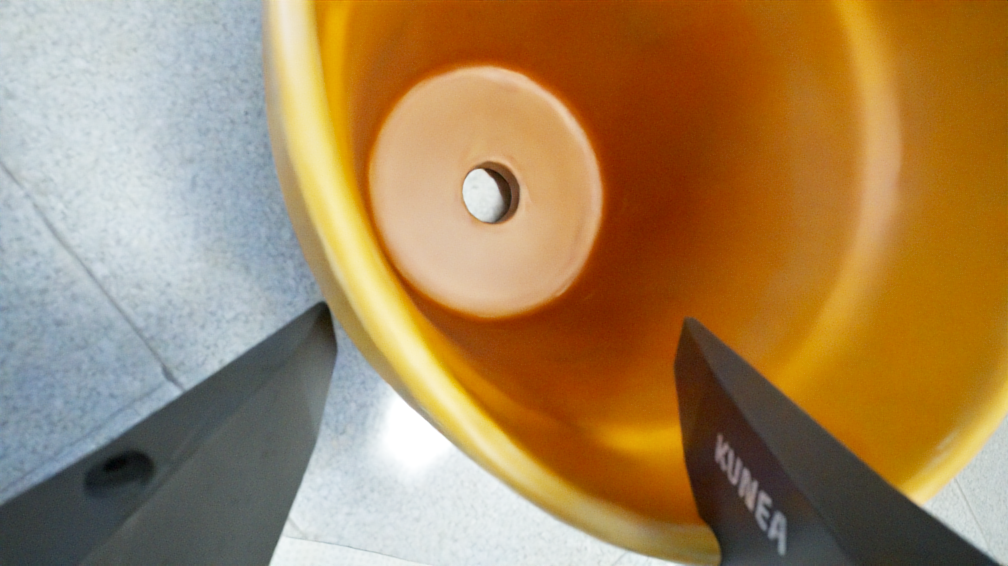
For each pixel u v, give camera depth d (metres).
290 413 0.084
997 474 0.307
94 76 0.167
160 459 0.063
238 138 0.180
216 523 0.070
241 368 0.079
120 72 0.169
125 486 0.059
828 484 0.062
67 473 0.061
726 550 0.079
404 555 0.196
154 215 0.171
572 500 0.073
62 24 0.164
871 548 0.055
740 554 0.075
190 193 0.175
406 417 0.197
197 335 0.175
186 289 0.174
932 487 0.096
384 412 0.194
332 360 0.100
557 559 0.216
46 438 0.162
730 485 0.077
